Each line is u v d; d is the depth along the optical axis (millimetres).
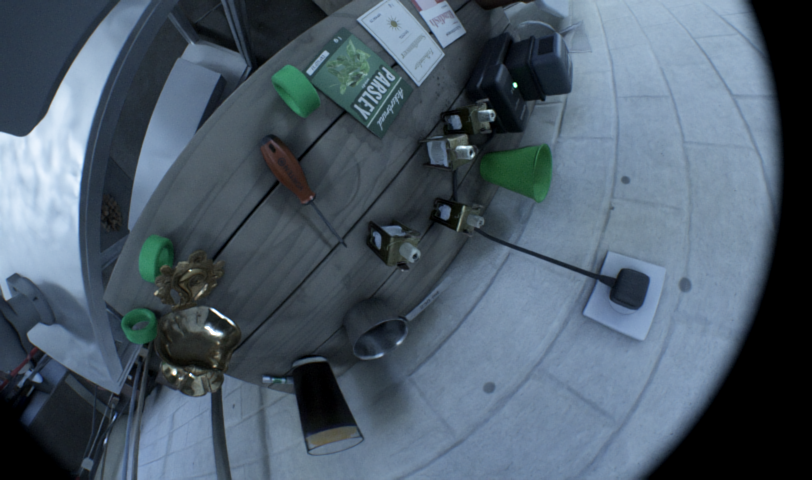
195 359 114
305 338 225
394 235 201
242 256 191
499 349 158
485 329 192
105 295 115
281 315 211
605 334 74
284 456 132
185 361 104
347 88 215
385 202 247
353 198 232
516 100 245
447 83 269
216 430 145
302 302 220
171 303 129
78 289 99
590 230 162
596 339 79
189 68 553
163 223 156
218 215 180
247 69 729
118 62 129
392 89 235
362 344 230
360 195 235
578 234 175
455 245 306
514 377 118
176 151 568
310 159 211
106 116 142
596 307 98
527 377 107
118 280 128
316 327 230
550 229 216
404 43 236
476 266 274
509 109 247
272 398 271
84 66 100
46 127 77
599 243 142
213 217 178
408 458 91
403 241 195
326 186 219
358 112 222
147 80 650
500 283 225
